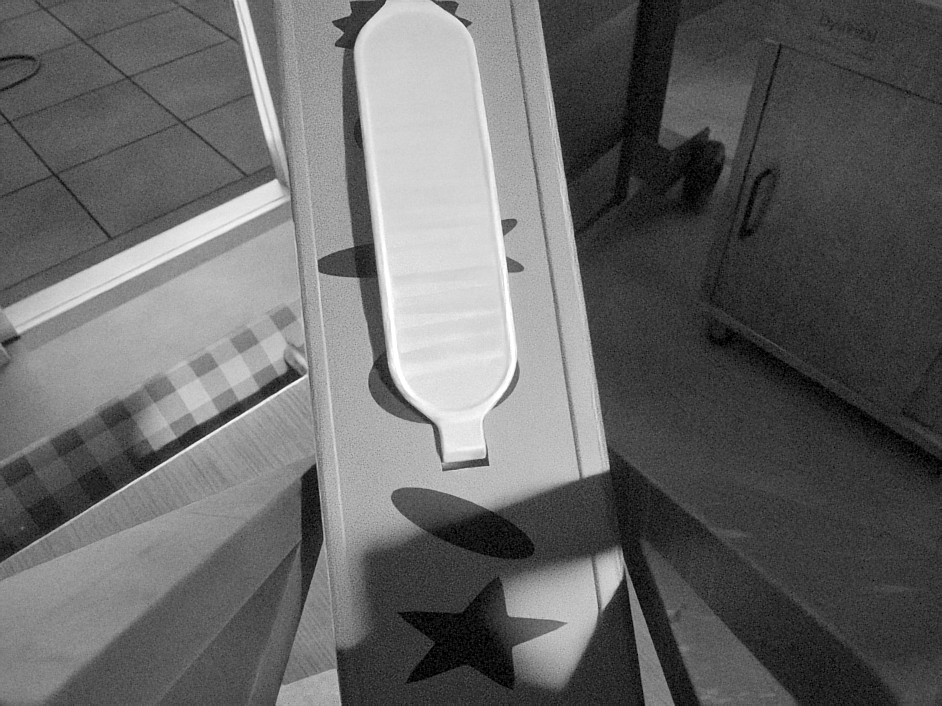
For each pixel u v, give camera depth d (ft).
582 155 5.309
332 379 0.356
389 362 0.349
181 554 0.264
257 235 6.825
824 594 0.212
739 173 4.607
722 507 0.289
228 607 0.279
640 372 5.548
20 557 1.387
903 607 0.200
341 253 0.365
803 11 3.784
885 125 3.775
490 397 0.353
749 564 0.237
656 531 0.328
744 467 4.955
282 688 1.134
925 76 3.500
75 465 1.577
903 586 0.212
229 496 0.330
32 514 1.543
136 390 1.660
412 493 0.350
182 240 6.807
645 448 5.088
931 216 3.834
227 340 1.750
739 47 8.961
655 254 6.445
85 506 1.604
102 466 1.606
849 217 4.197
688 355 5.645
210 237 6.821
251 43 6.179
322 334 0.358
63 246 6.822
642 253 6.460
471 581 0.346
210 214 7.059
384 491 0.349
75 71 9.176
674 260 6.383
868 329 4.484
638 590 0.363
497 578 0.347
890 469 4.901
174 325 6.072
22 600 0.227
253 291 6.315
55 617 0.216
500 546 0.349
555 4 4.301
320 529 0.396
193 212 7.102
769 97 4.192
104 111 8.473
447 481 0.352
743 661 0.306
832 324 4.669
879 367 4.564
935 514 4.666
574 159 5.241
